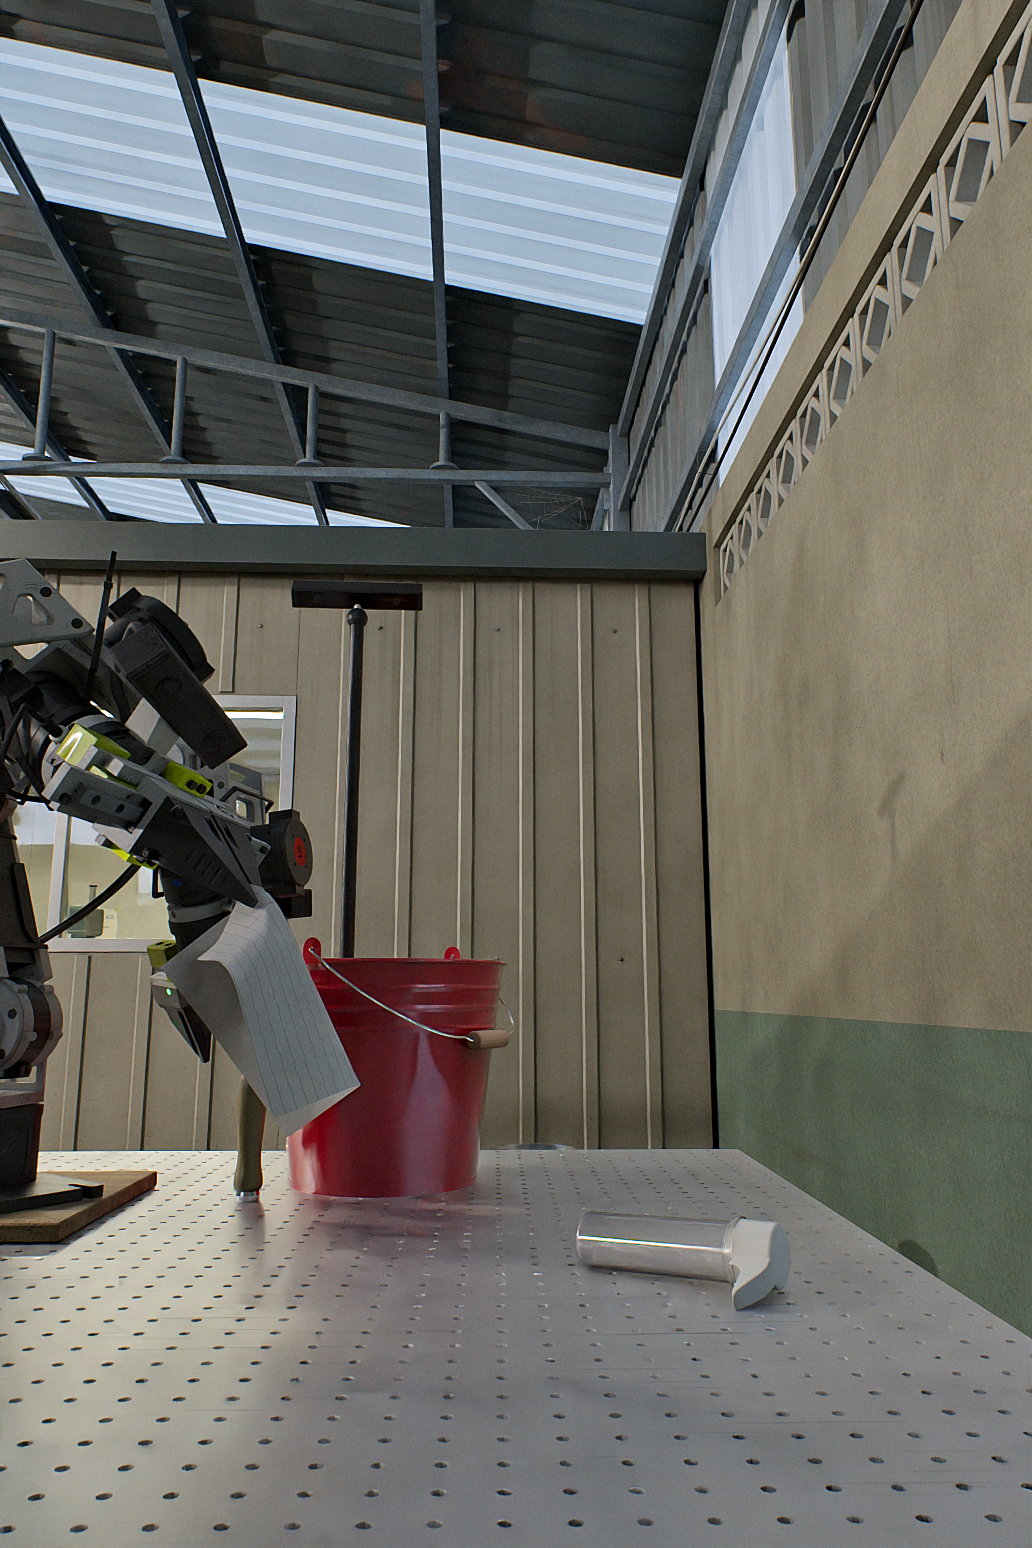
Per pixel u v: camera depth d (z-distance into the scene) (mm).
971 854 1620
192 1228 890
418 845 3356
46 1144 3133
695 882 3373
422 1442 467
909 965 1845
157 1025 3214
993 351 1565
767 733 2741
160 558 3386
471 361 5972
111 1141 3143
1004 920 1519
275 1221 917
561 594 3543
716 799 3302
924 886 1787
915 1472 438
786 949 2560
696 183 4203
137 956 3251
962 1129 1642
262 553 3405
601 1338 607
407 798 3377
